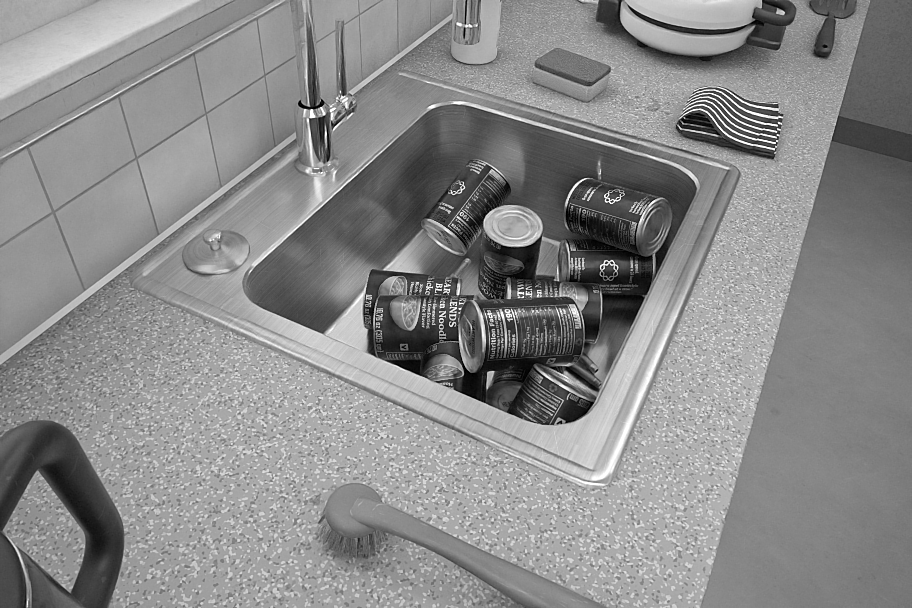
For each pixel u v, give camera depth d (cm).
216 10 77.6
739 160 96.6
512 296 90.6
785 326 206.1
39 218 65.5
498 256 93.1
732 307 76.4
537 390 73.9
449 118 105.2
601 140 98.2
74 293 72.0
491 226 93.3
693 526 58.2
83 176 68.2
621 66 114.4
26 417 62.8
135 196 74.8
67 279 70.7
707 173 93.7
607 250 97.5
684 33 111.6
